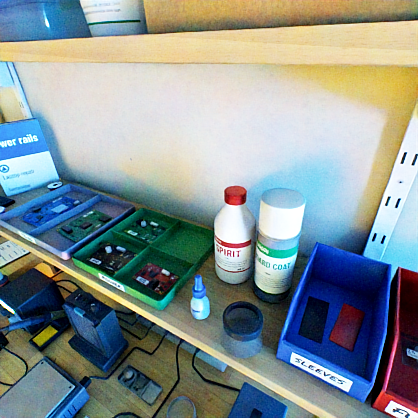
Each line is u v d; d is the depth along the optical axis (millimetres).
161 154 585
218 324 392
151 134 572
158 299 430
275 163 458
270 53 155
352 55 137
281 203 338
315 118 392
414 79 316
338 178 416
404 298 387
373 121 357
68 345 857
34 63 657
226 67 423
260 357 350
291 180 458
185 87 477
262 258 384
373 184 394
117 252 523
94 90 596
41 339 858
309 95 381
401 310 396
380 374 301
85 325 758
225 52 168
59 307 945
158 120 544
